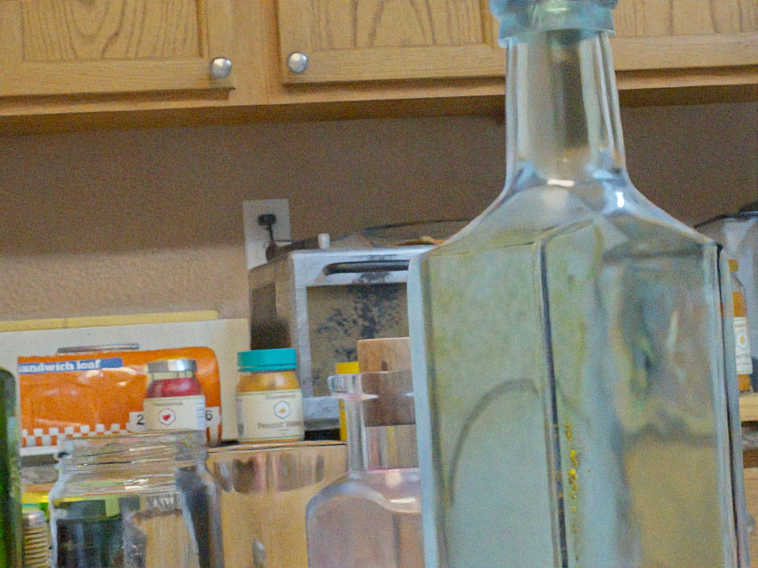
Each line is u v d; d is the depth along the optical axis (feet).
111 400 7.002
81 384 6.985
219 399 7.112
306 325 7.187
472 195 8.709
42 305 8.440
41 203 8.469
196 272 8.533
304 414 7.156
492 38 7.673
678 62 7.759
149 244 8.515
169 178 8.545
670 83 7.823
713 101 8.781
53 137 8.494
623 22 7.774
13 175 8.462
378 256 7.286
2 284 8.425
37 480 6.317
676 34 7.798
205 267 8.539
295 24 7.576
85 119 8.139
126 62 7.494
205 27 7.540
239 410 6.833
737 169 8.870
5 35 7.434
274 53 7.630
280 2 7.575
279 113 8.314
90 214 8.492
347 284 7.246
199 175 8.562
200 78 7.516
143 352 7.107
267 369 6.787
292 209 8.604
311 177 8.624
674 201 8.823
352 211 8.637
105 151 8.518
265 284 7.703
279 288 7.421
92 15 7.511
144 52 7.527
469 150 8.721
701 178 8.846
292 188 8.610
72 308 8.456
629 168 8.807
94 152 8.512
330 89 7.649
